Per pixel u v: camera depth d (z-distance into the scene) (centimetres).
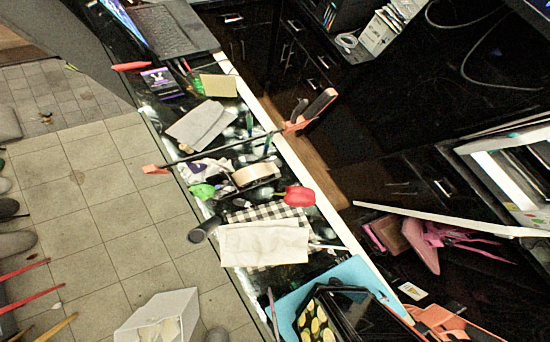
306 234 31.5
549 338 44.9
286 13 76.8
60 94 139.8
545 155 46.0
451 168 55.2
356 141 96.2
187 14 42.9
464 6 39.4
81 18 57.2
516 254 70.2
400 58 55.9
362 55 63.1
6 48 129.3
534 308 52.0
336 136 110.0
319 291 27.5
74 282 108.5
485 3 36.8
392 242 95.0
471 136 54.3
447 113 53.1
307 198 28.2
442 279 72.5
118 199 123.3
